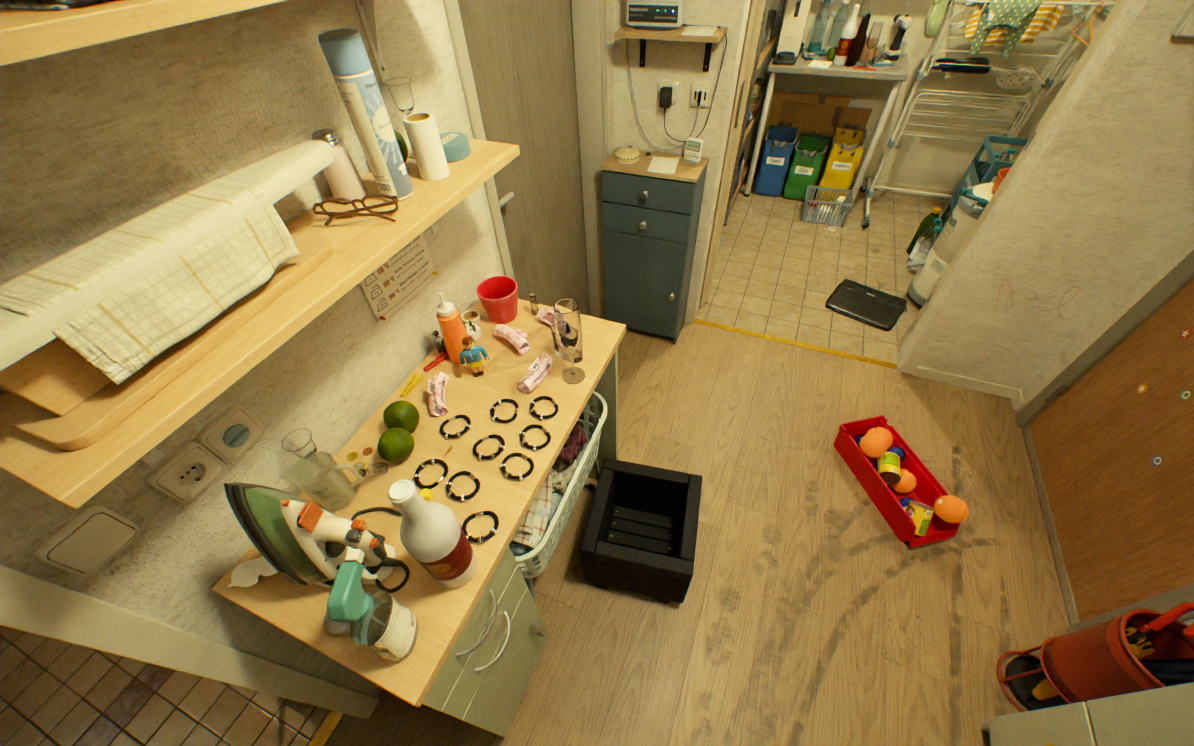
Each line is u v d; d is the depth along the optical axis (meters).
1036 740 1.094
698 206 1.962
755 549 1.682
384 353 1.050
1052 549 1.629
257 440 0.817
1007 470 1.859
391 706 1.401
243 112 0.661
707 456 1.957
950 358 2.091
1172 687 0.844
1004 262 1.733
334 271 0.656
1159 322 1.468
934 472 1.865
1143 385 1.460
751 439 2.007
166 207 0.536
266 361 0.794
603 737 1.331
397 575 0.797
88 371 0.477
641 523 1.696
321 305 0.618
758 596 1.573
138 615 0.701
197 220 0.513
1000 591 1.554
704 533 1.730
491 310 1.195
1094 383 1.661
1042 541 1.662
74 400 0.472
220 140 0.644
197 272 0.515
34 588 0.578
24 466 0.447
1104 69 1.295
